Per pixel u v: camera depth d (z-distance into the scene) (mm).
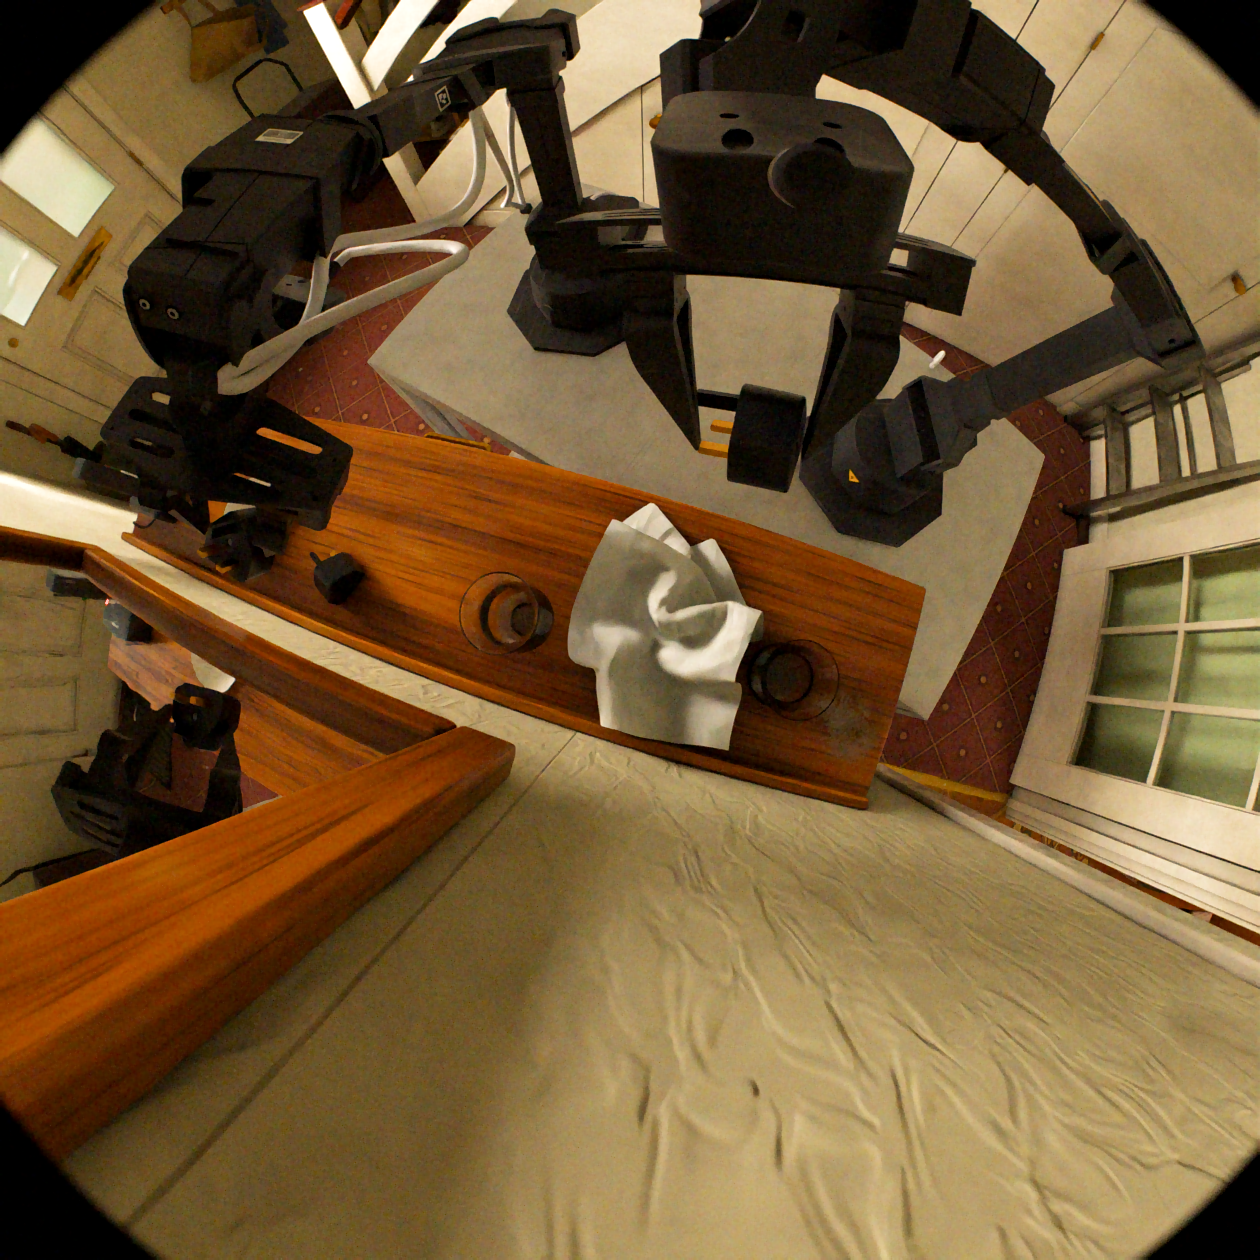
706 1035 97
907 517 565
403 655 440
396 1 504
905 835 366
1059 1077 67
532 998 97
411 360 586
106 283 632
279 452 188
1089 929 184
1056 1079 67
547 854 183
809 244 68
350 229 1395
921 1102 71
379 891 116
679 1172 51
